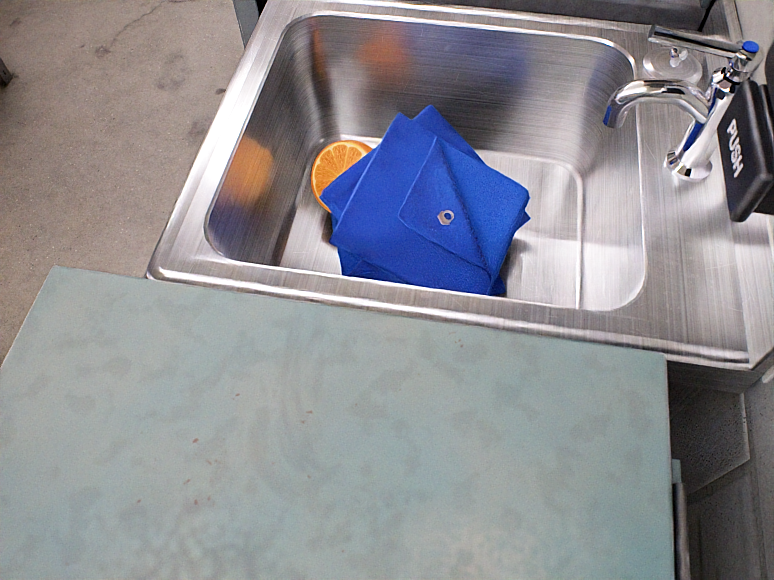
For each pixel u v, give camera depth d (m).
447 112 0.879
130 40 2.129
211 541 0.411
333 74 0.858
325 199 0.753
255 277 0.580
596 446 0.439
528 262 0.824
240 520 0.418
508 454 0.437
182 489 0.429
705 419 0.644
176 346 0.486
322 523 0.416
